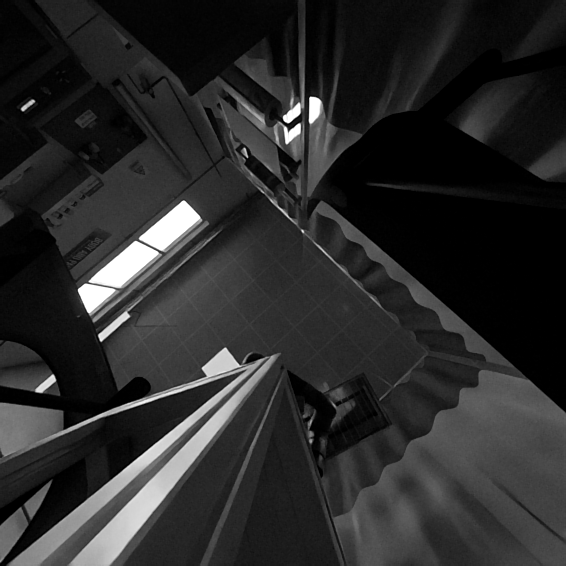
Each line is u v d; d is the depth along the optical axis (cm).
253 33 48.6
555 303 36.9
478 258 40.6
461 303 44.0
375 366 338.8
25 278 69.0
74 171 183.0
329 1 69.8
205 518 7.3
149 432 32.3
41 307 65.1
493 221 40.1
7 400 35.8
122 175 222.7
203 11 49.0
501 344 42.4
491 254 39.8
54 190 185.9
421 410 154.9
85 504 6.5
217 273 397.2
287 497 28.8
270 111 76.4
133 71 171.5
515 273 38.7
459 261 42.1
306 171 102.8
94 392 54.2
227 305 383.7
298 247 390.6
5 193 160.6
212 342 373.7
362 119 89.4
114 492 6.6
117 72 163.6
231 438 9.5
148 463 8.0
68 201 195.1
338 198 42.8
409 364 334.2
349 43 68.5
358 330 351.9
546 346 38.4
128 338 391.7
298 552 27.5
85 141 181.7
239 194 372.0
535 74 45.9
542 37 43.5
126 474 7.6
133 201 251.5
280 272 385.2
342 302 363.3
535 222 39.7
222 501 8.0
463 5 46.1
